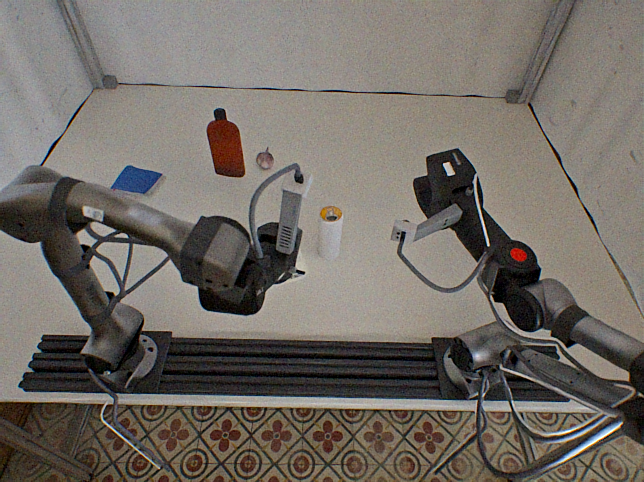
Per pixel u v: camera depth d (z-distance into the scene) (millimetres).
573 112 1312
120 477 1530
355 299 1003
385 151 1370
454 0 1349
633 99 1066
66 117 1396
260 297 543
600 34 1188
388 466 1585
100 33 1437
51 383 820
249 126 1431
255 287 526
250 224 514
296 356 893
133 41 1463
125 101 1501
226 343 888
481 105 1565
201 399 840
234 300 514
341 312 979
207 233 469
